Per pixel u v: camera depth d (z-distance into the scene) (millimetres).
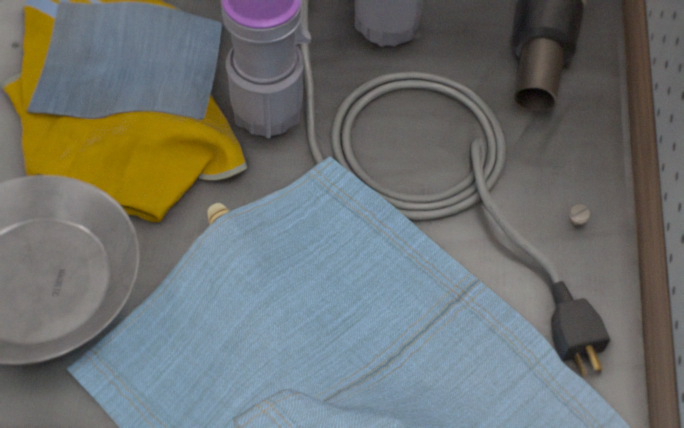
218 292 717
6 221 746
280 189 787
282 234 755
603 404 704
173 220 773
